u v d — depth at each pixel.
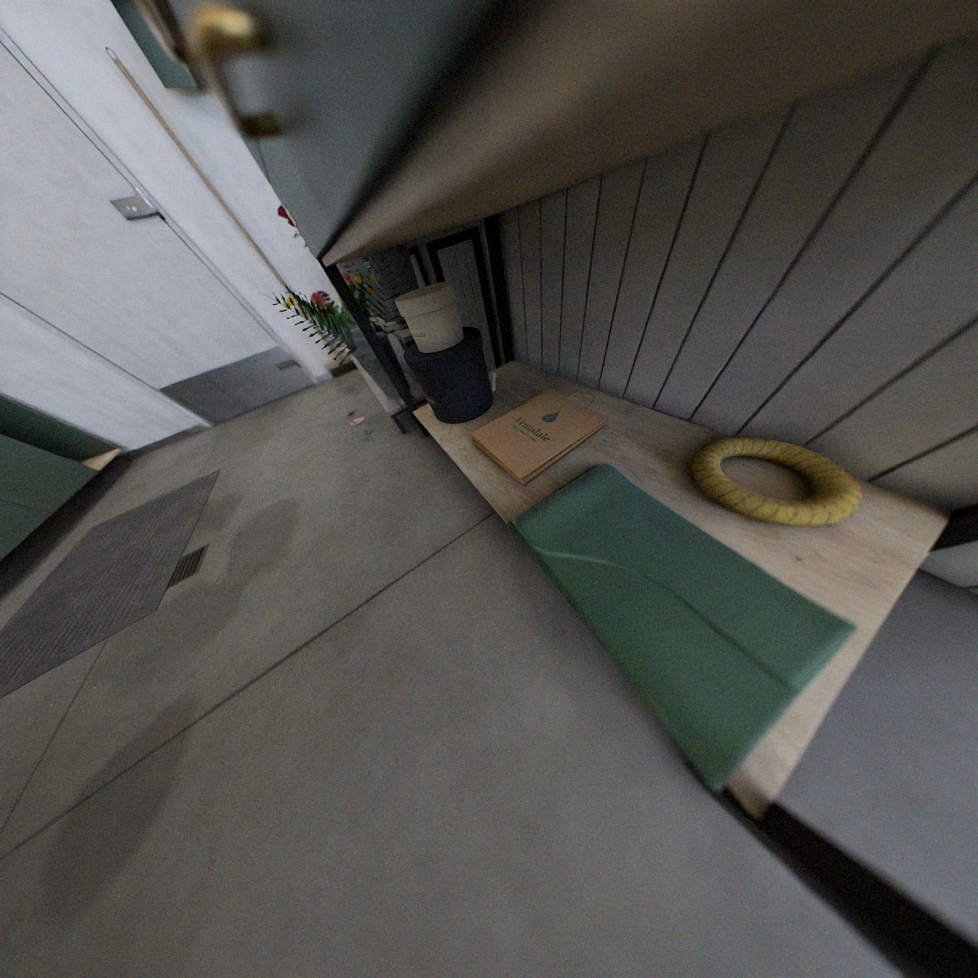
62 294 1.182
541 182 0.199
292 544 0.789
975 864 0.265
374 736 0.429
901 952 0.138
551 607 0.502
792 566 0.350
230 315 1.492
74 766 0.504
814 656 0.268
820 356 0.379
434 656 0.489
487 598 0.541
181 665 0.596
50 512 1.117
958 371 0.303
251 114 0.190
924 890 0.262
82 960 0.346
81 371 1.339
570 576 0.378
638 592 0.345
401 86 0.073
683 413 0.596
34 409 1.334
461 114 0.075
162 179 1.152
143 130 1.072
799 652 0.272
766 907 0.272
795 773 0.320
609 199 0.483
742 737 0.245
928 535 0.344
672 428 0.581
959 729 0.319
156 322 1.367
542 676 0.433
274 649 0.571
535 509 0.457
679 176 0.394
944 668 0.353
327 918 0.324
